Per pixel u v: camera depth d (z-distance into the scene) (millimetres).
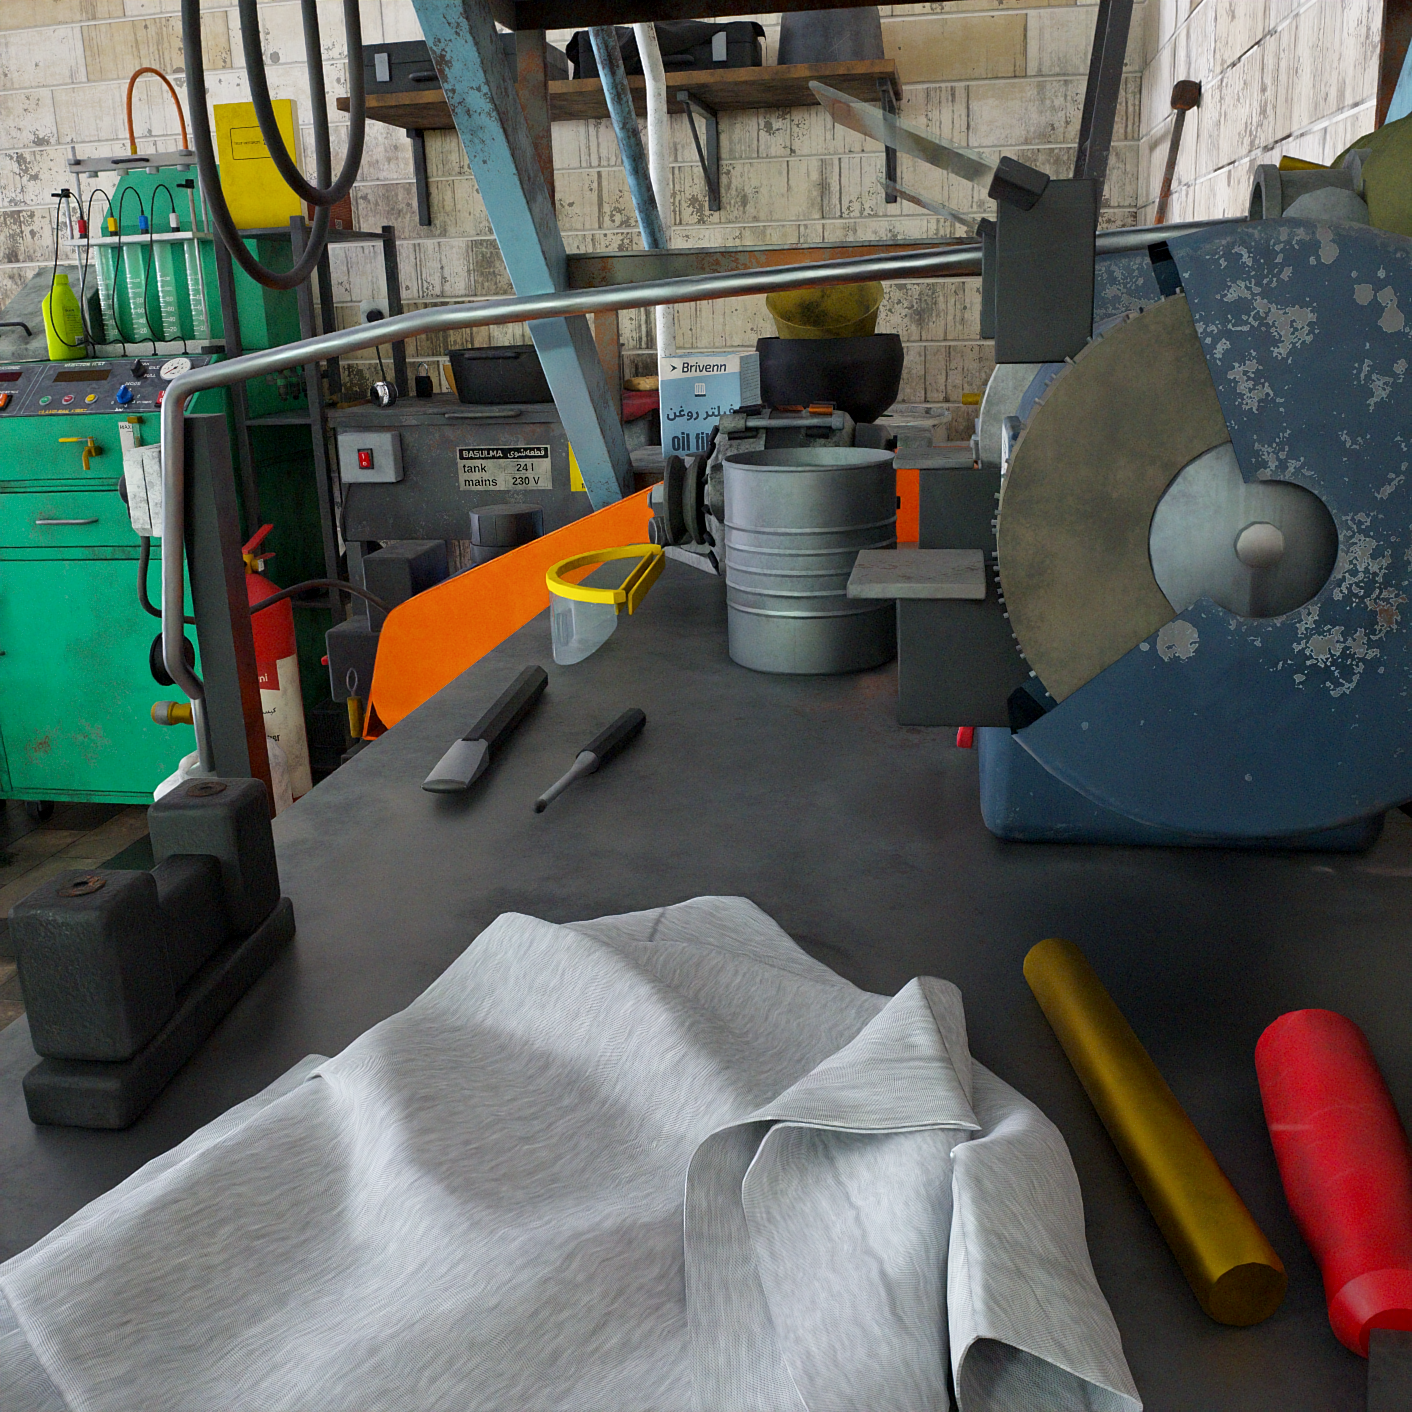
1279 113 1674
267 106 829
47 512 2878
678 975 410
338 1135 335
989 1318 247
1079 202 411
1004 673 455
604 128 3176
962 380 3193
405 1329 272
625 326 3298
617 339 1523
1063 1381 264
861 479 749
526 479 2806
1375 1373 248
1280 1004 404
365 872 526
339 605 2983
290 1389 262
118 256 2833
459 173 3265
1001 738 514
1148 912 468
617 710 724
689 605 966
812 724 688
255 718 1399
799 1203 314
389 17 3190
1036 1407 258
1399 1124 310
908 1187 302
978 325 3152
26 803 3142
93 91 3366
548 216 1223
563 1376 268
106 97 3364
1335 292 360
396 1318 276
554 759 650
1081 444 397
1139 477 398
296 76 3267
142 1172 339
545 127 1250
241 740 1383
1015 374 689
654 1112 348
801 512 748
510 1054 377
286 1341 276
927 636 456
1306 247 358
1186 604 400
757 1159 318
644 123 3157
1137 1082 336
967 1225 266
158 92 3337
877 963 440
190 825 426
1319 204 700
